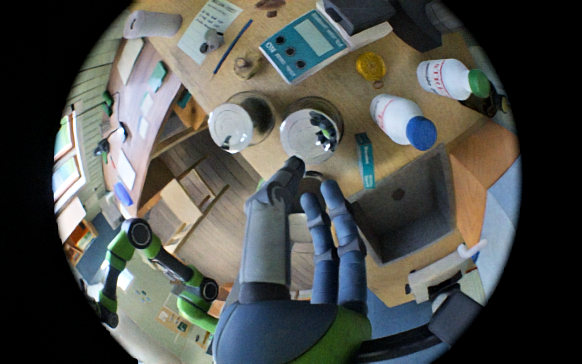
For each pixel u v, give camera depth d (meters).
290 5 0.187
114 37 0.278
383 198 0.472
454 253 0.340
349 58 0.223
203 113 1.052
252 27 0.222
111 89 0.506
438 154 0.262
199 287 0.530
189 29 0.228
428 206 0.441
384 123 0.184
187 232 1.071
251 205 0.087
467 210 0.219
